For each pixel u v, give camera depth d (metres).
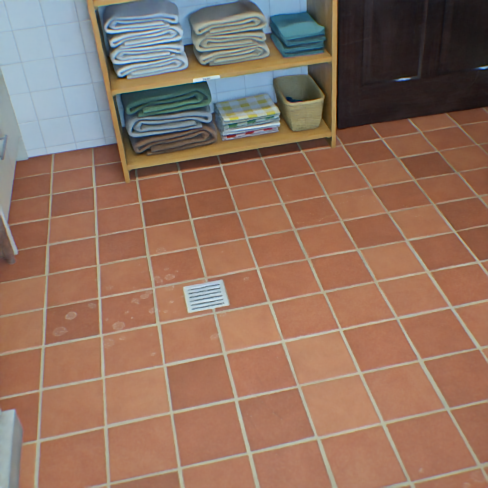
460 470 1.864
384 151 3.264
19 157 3.443
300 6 3.302
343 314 2.385
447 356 2.195
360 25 3.155
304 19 3.193
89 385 2.206
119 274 2.656
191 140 3.223
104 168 3.328
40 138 3.427
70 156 3.451
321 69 3.244
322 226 2.812
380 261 2.603
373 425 2.004
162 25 2.894
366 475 1.870
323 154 3.283
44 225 2.967
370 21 3.157
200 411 2.088
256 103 3.359
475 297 2.407
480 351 2.204
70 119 3.400
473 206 2.848
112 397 2.158
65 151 3.514
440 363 2.173
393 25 3.185
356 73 3.296
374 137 3.380
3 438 1.936
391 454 1.918
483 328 2.282
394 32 3.207
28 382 2.236
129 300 2.527
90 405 2.139
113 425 2.073
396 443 1.945
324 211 2.898
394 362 2.190
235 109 3.328
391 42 3.234
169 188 3.137
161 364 2.258
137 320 2.437
